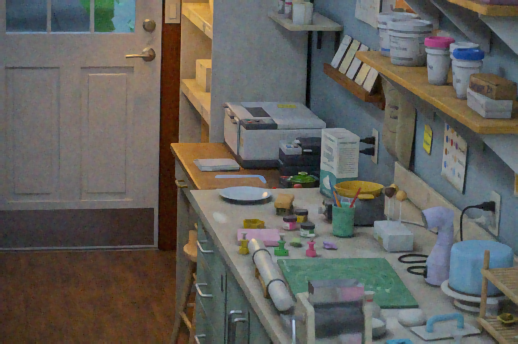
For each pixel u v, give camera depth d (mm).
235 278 3973
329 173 4588
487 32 3921
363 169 5231
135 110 6880
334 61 5420
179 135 6859
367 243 4115
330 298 3119
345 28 5460
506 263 3521
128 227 6995
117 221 6977
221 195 4592
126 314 6087
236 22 5900
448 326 3413
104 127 6871
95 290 6385
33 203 6872
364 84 4988
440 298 3645
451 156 4255
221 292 4231
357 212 4272
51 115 6806
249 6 5897
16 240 6891
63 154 6852
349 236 4176
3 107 6743
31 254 6876
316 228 4252
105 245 6990
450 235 3734
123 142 6906
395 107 4717
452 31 4244
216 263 4311
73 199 6909
